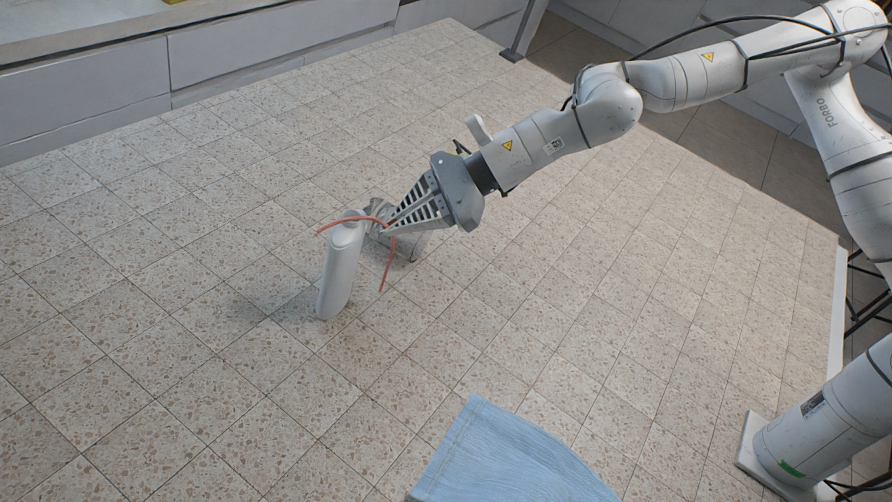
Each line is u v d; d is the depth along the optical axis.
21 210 0.821
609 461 0.801
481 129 0.699
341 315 0.850
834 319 1.213
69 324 0.719
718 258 1.249
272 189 1.002
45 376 0.666
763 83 4.214
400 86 1.393
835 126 0.734
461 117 1.369
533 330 0.939
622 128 0.693
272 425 0.701
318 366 0.777
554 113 0.704
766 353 1.065
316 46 1.904
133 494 0.605
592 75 0.711
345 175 1.087
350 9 1.869
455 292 0.950
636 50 4.629
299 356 0.780
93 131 1.311
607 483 0.775
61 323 0.717
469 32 1.755
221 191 0.963
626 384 0.912
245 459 0.663
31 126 1.179
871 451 2.197
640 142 1.547
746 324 1.110
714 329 1.072
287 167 1.056
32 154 1.216
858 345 2.667
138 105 1.375
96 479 0.605
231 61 1.552
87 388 0.669
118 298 0.765
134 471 0.621
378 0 1.974
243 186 0.987
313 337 0.808
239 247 0.887
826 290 1.281
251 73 1.660
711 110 4.262
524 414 0.816
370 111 1.274
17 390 0.646
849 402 0.737
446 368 0.835
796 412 0.815
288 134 1.128
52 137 1.233
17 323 0.701
